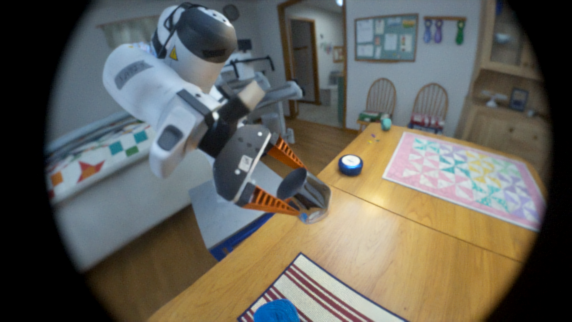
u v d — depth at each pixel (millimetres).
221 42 211
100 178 639
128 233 862
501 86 1116
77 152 664
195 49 200
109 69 141
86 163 607
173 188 1087
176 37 193
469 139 1269
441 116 1707
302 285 336
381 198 546
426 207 479
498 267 252
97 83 1384
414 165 670
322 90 4130
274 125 2795
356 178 654
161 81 171
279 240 453
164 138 154
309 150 2345
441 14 1242
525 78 911
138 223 916
